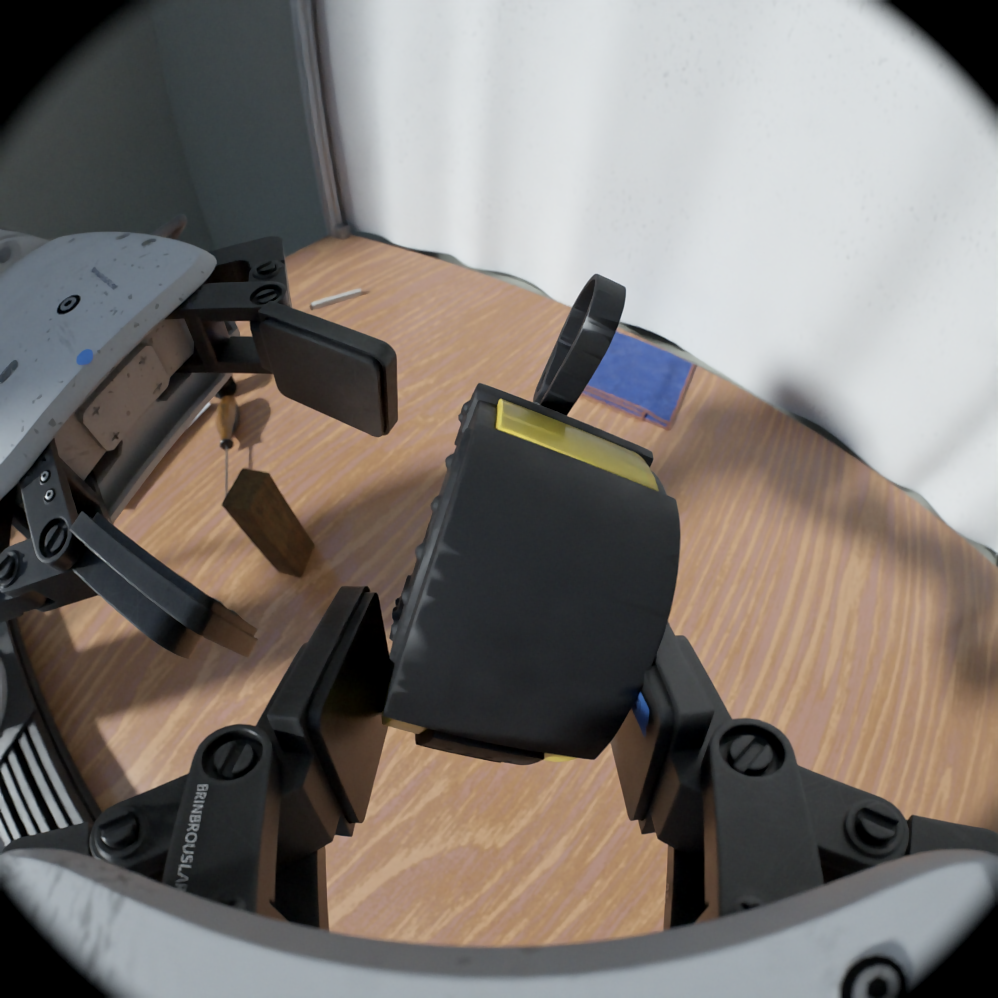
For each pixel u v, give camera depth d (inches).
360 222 34.69
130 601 2.75
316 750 2.24
